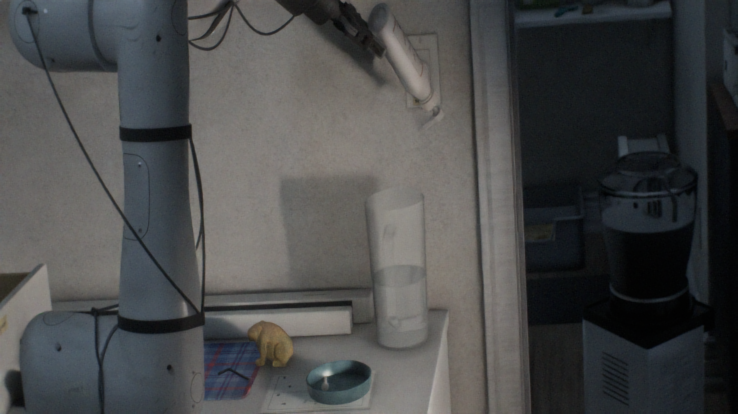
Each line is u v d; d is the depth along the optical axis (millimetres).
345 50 2727
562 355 4808
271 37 2743
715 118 4164
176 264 1903
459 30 2686
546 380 4644
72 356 1958
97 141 2844
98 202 2873
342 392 2426
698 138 4571
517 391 2821
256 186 2815
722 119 3884
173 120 1890
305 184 2800
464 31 2686
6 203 2904
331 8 2384
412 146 2751
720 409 4321
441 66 2707
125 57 1879
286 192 2809
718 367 4429
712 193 4324
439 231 2781
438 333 2678
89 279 2914
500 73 2684
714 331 4421
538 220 5866
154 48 1867
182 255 1910
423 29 2696
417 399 2429
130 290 1903
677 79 5459
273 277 2853
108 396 1934
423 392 2452
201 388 1950
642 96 5736
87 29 1890
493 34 2668
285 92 2763
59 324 1999
